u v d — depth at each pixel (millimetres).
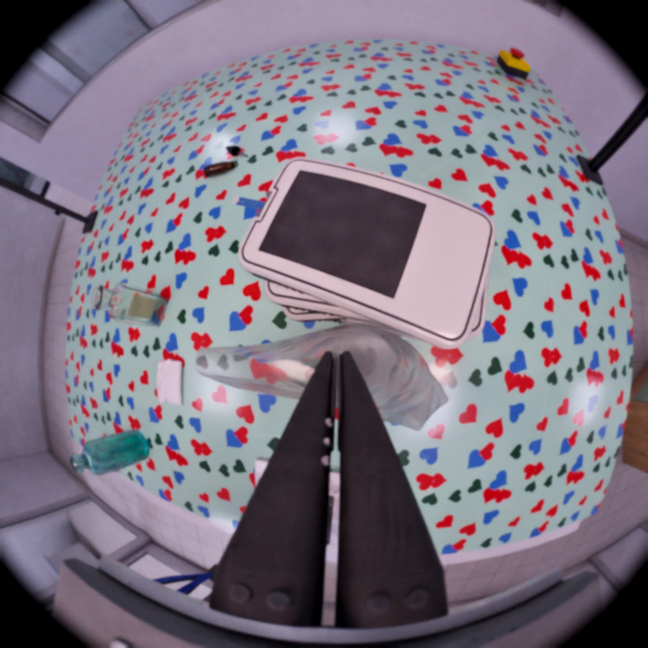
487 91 323
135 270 425
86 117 503
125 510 1394
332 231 190
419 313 173
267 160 388
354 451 65
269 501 50
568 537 754
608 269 257
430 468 300
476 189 319
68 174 821
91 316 450
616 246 251
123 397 407
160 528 1309
